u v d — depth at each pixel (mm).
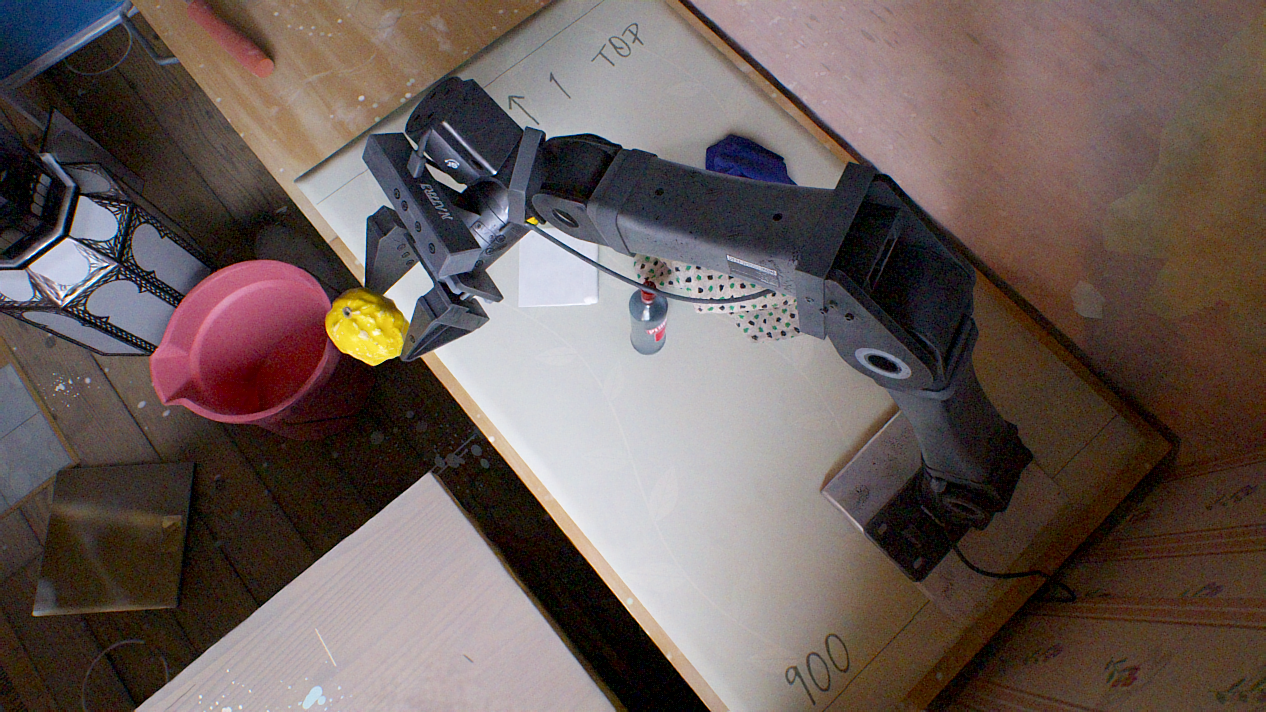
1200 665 528
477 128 554
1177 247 665
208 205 1832
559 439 827
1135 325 766
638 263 885
